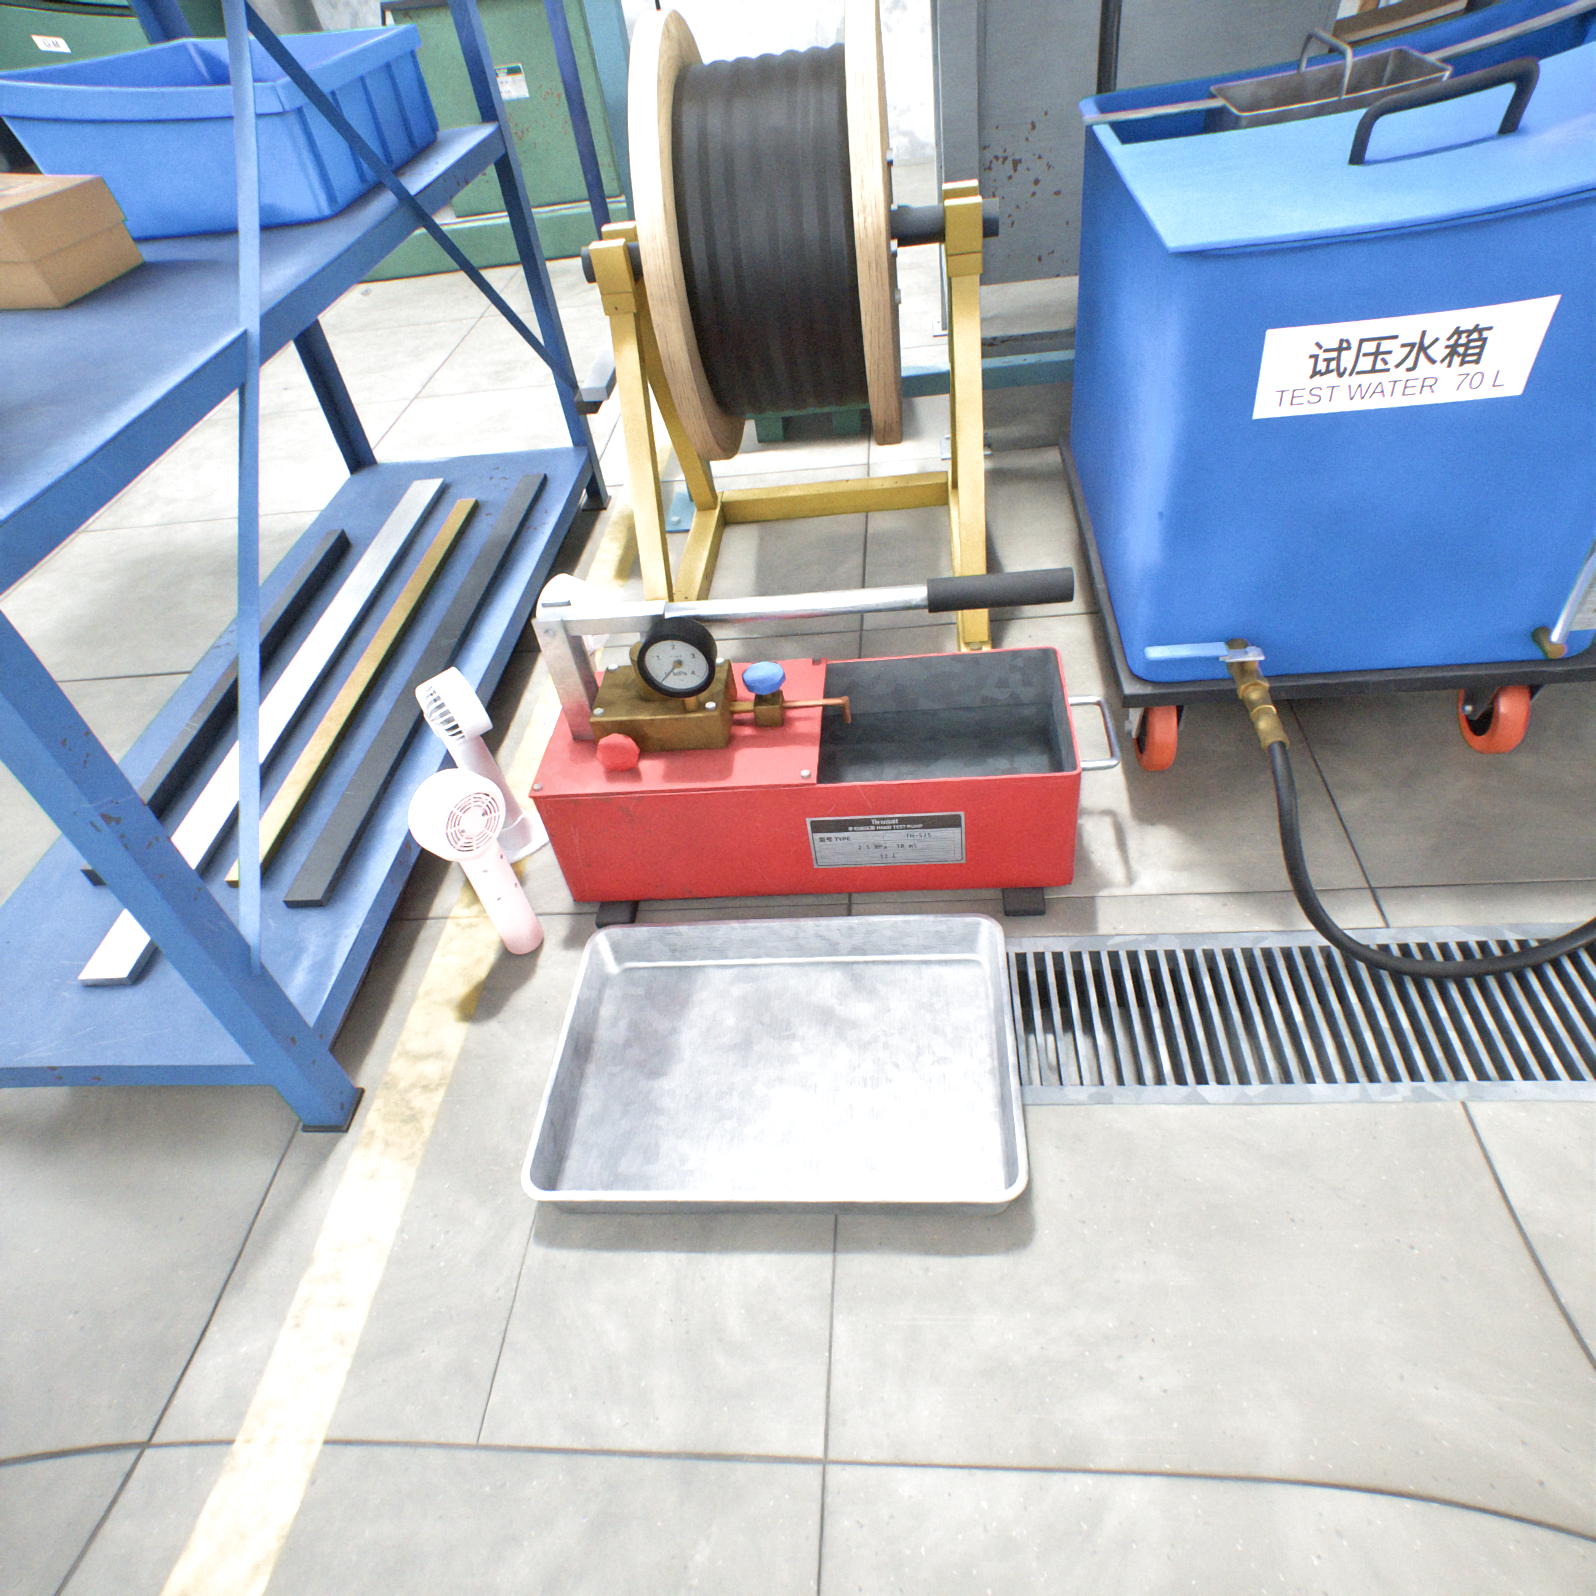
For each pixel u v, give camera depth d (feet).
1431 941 3.151
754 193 3.453
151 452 2.497
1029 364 5.220
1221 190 2.782
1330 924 3.004
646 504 4.298
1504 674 3.260
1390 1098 2.805
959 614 4.500
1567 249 2.509
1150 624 3.286
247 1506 2.434
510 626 4.553
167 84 4.331
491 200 9.553
